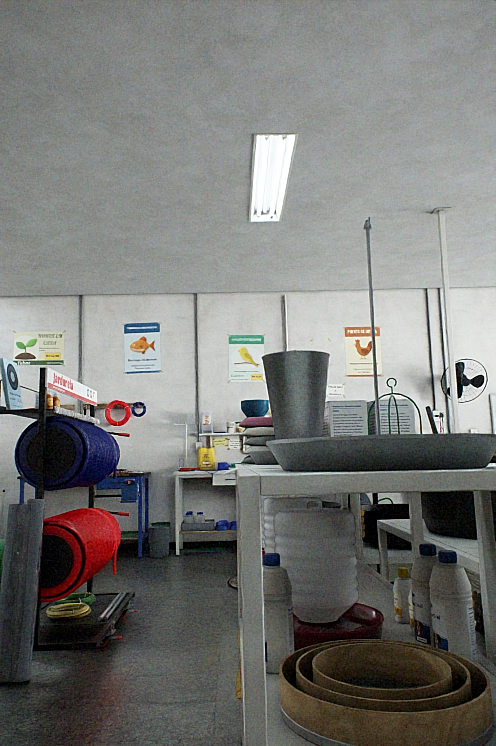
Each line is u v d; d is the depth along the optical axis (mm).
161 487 6668
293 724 811
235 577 4875
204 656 2963
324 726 767
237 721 2228
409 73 3100
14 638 2731
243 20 2700
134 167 3991
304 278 6524
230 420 6786
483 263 6186
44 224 4902
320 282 6688
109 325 6920
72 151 3776
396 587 1332
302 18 2698
